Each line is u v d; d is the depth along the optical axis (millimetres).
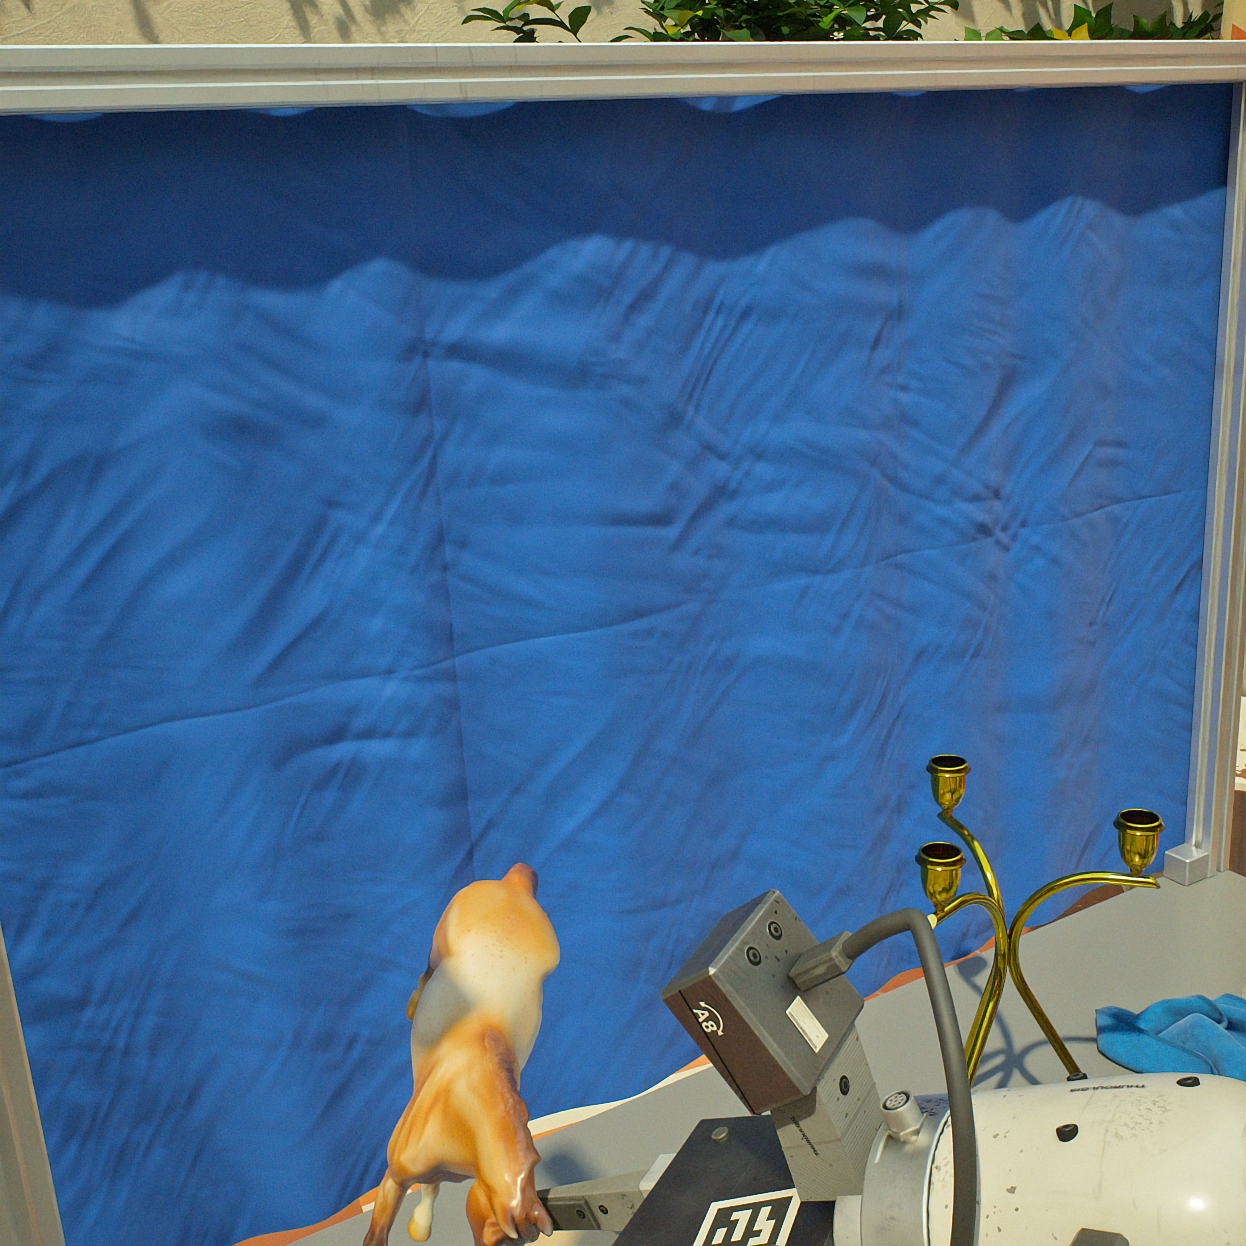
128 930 864
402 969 974
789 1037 380
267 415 838
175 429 811
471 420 911
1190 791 1360
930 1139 378
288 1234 2175
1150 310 1210
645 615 1003
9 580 780
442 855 961
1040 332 1143
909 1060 1112
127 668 831
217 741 865
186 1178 924
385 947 965
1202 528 1296
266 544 853
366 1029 972
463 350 898
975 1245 353
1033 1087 383
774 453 1038
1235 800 2155
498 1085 523
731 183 972
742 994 377
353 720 915
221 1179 942
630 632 997
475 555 935
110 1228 892
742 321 1002
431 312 879
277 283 826
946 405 1106
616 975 1056
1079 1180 340
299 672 885
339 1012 955
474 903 606
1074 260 1139
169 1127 908
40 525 784
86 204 764
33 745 805
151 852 864
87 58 709
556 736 994
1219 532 1284
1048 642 1221
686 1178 454
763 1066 378
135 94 724
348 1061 968
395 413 874
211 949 900
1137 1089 358
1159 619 1301
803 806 1125
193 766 865
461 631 940
